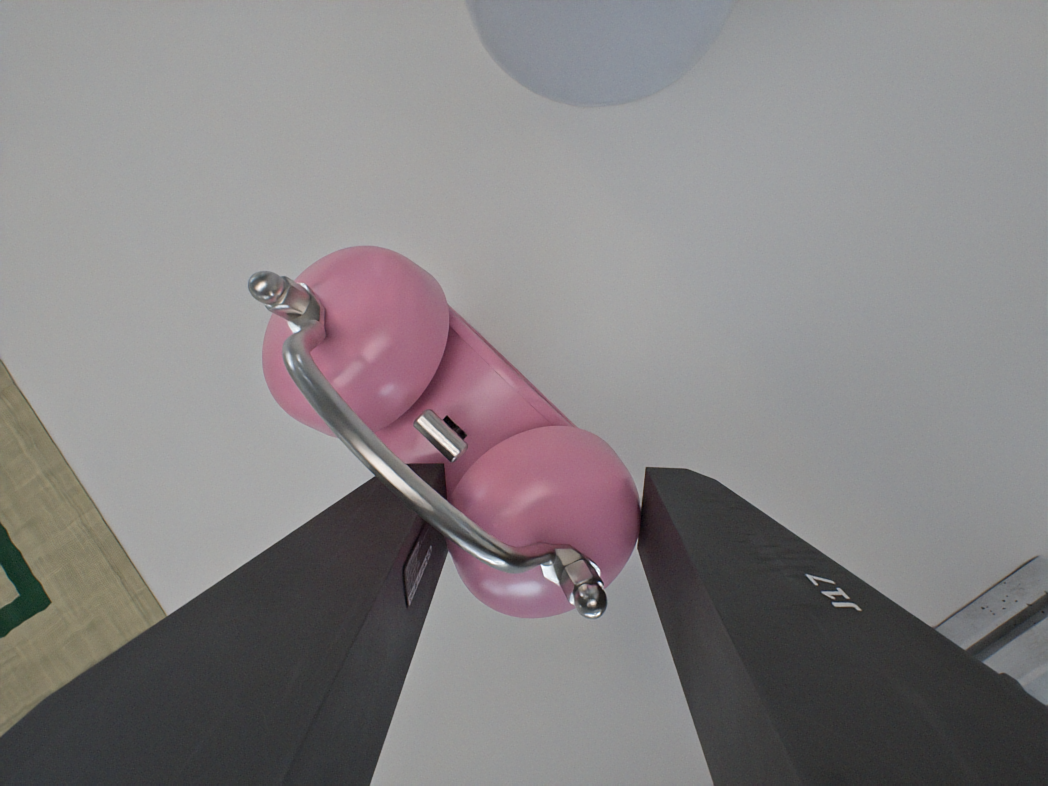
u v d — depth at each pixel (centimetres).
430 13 22.0
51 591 23.5
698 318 21.7
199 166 22.8
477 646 22.6
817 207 21.3
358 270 8.9
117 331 23.2
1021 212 20.9
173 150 22.8
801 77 21.2
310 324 7.9
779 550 6.7
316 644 5.1
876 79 21.1
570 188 21.9
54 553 23.5
